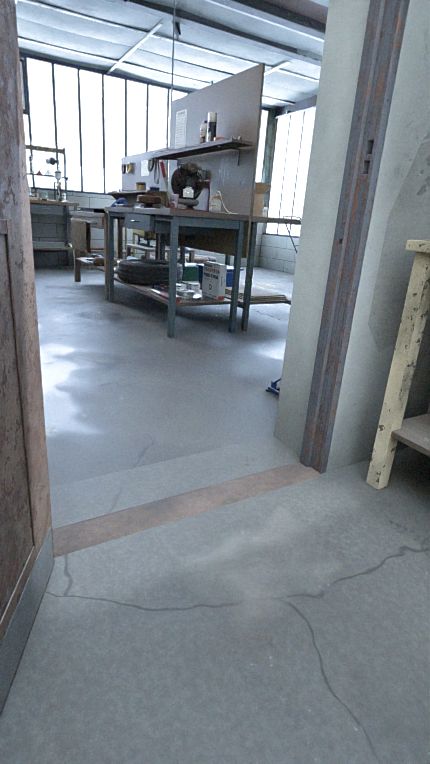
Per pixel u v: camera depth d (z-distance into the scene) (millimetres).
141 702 783
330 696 814
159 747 719
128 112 6482
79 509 1276
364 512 1349
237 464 1567
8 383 713
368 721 777
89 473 1453
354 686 835
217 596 1014
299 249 1538
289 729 757
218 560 1121
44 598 978
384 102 1155
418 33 1138
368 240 1289
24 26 4870
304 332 1565
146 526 1221
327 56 1334
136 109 6523
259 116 2907
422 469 1617
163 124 6783
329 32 1317
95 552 1119
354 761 718
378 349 1474
